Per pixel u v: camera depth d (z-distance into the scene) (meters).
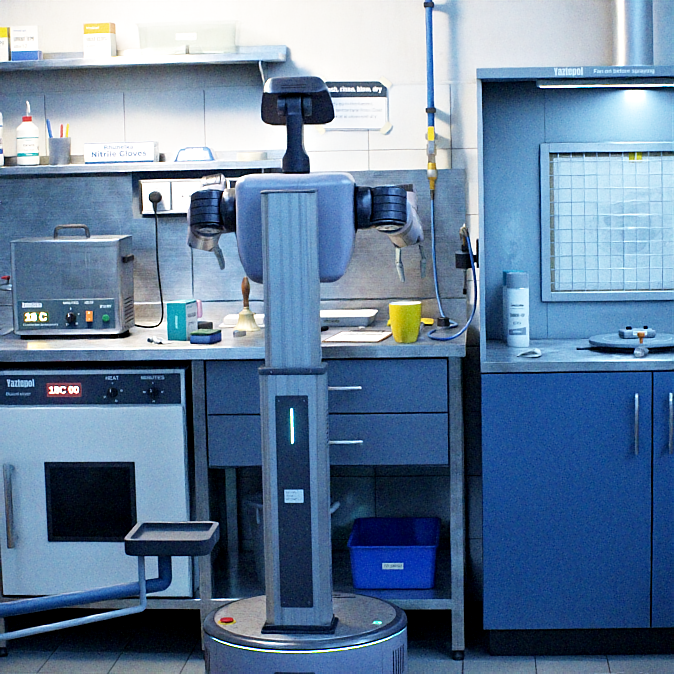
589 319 5.403
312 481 4.397
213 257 5.616
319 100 4.543
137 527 3.623
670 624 4.985
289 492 4.403
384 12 5.499
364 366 4.970
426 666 5.012
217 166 5.365
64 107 5.604
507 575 5.003
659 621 4.987
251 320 5.352
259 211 4.452
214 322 5.617
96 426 5.037
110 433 5.037
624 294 5.375
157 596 5.113
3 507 5.085
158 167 5.378
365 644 4.402
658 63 5.456
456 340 5.018
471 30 5.486
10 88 5.609
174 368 5.050
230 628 4.495
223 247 5.610
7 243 5.658
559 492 4.965
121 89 5.585
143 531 3.654
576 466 4.953
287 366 4.385
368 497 5.677
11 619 5.567
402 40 5.505
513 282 5.222
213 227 4.547
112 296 5.215
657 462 4.935
